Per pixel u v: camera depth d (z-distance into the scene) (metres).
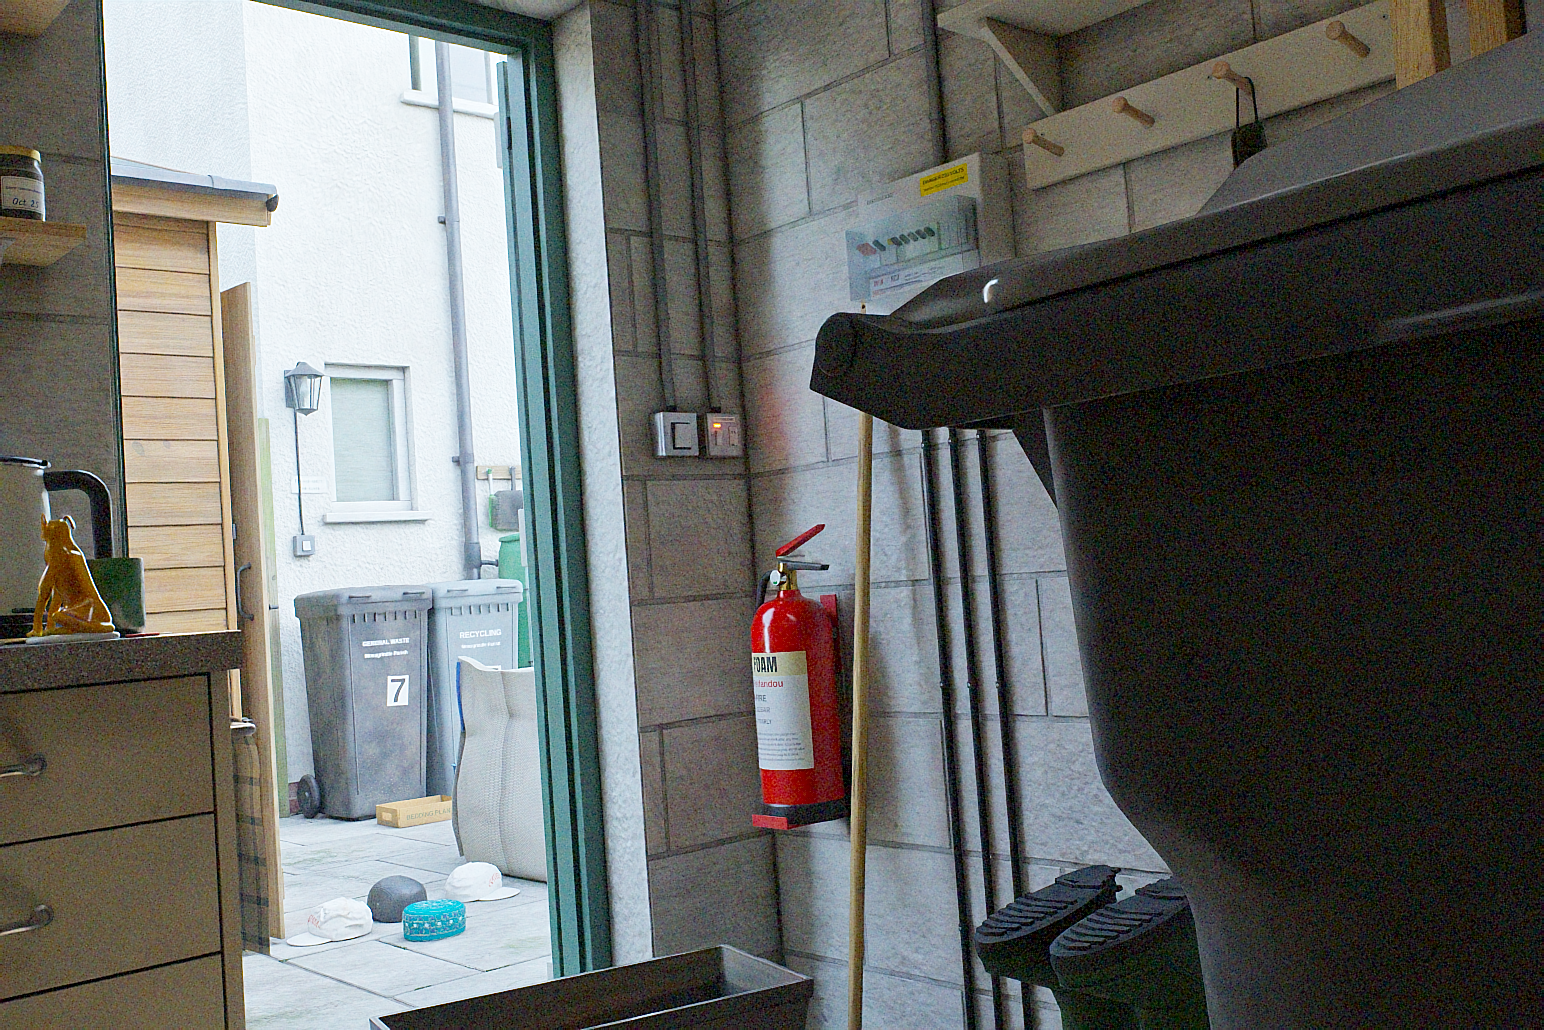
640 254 2.690
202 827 1.508
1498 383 0.586
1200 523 0.704
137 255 4.021
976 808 2.405
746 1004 2.196
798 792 2.500
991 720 2.382
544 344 2.711
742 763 2.745
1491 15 1.726
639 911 2.600
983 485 2.363
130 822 1.462
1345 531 0.644
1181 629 0.717
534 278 2.714
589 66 2.669
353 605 6.419
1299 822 0.673
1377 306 0.578
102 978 1.441
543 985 2.342
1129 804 0.759
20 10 1.930
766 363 2.773
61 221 2.025
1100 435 0.749
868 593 2.478
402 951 3.953
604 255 2.645
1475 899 0.609
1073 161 2.211
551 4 2.679
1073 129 2.210
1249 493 0.681
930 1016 2.489
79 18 2.065
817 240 2.663
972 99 2.385
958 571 2.425
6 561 1.694
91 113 2.064
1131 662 0.744
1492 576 0.594
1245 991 0.722
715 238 2.815
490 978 3.603
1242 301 0.627
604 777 2.673
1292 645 0.669
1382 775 0.638
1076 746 2.253
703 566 2.724
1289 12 1.970
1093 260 0.695
